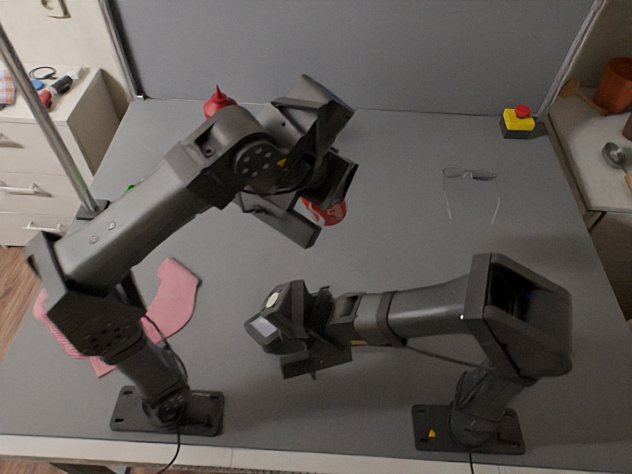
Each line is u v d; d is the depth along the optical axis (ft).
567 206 3.736
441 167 3.990
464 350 2.935
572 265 3.371
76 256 1.429
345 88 4.303
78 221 3.519
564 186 3.878
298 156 1.626
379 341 1.986
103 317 1.529
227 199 1.546
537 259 3.397
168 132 4.194
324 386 2.769
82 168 5.322
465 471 2.508
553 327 1.565
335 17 3.779
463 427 2.382
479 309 1.533
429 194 3.785
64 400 2.684
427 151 4.116
